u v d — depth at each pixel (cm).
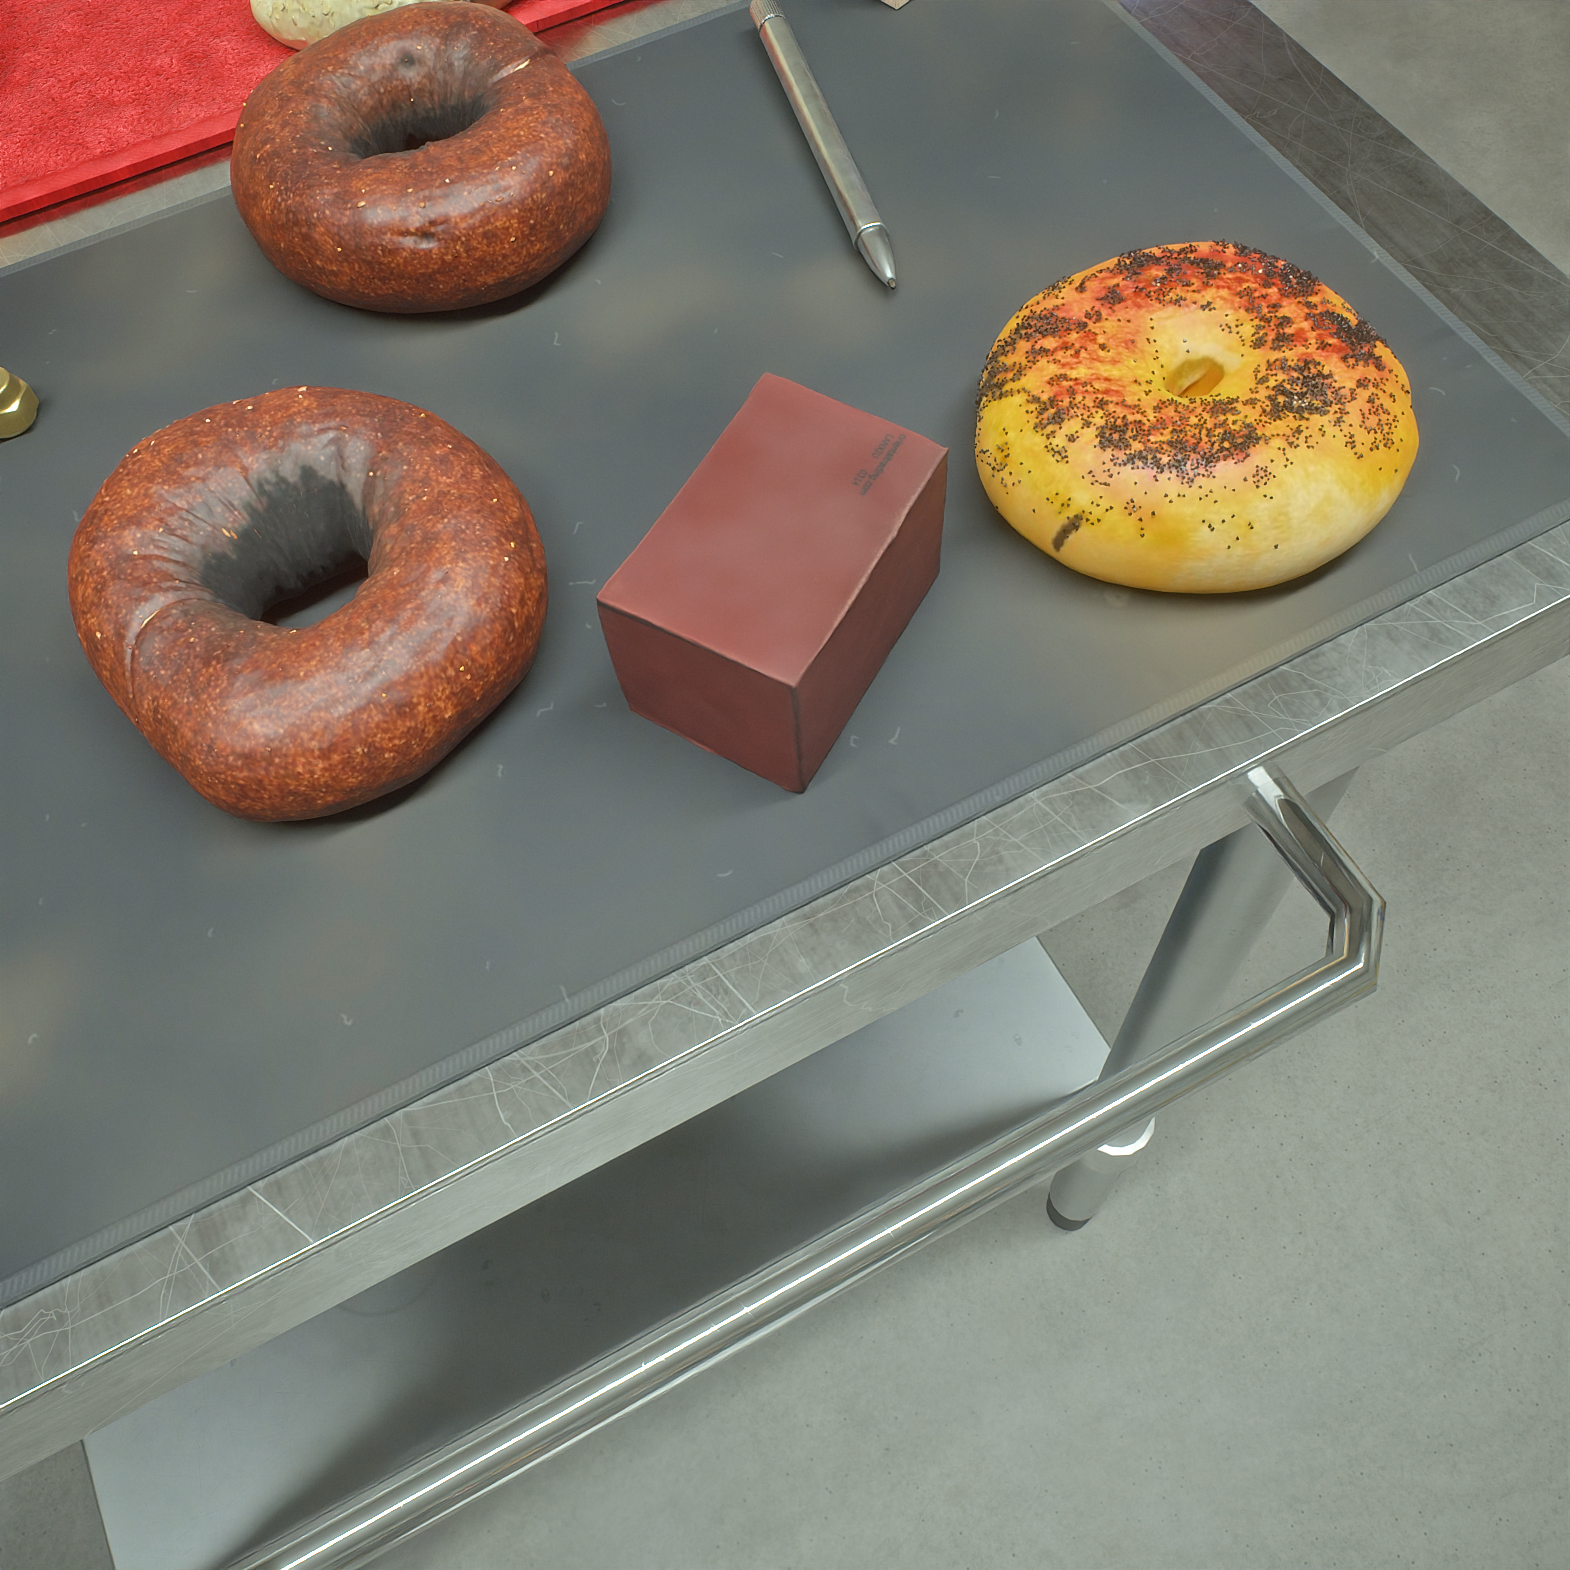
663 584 32.8
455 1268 94.5
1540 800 135.6
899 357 42.8
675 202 46.5
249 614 37.0
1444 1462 109.1
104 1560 109.6
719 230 45.8
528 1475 111.2
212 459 36.5
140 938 34.7
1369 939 35.6
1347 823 135.3
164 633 34.2
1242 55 49.4
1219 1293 115.6
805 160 47.2
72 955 34.5
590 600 39.0
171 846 35.8
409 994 33.7
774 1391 113.4
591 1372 31.6
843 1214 95.2
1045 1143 33.5
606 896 34.7
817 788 35.9
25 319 45.1
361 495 36.8
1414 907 130.9
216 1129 32.3
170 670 33.9
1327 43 190.4
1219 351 37.6
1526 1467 108.7
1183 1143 121.5
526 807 36.0
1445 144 180.0
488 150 41.7
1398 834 134.5
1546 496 39.4
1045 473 36.4
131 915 35.0
